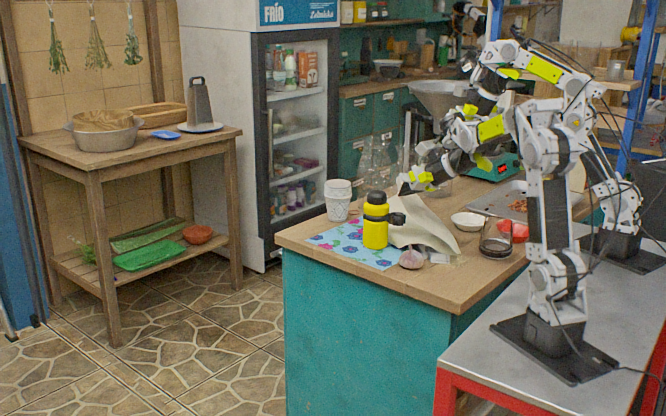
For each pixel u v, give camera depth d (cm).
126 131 238.2
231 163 282.8
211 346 260.7
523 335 112.9
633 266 143.4
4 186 251.3
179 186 339.0
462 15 423.6
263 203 302.3
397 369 149.0
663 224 196.6
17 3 251.7
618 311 125.5
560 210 107.5
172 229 307.3
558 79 144.2
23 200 254.3
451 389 109.8
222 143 276.6
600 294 132.3
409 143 268.7
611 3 249.7
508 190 197.9
